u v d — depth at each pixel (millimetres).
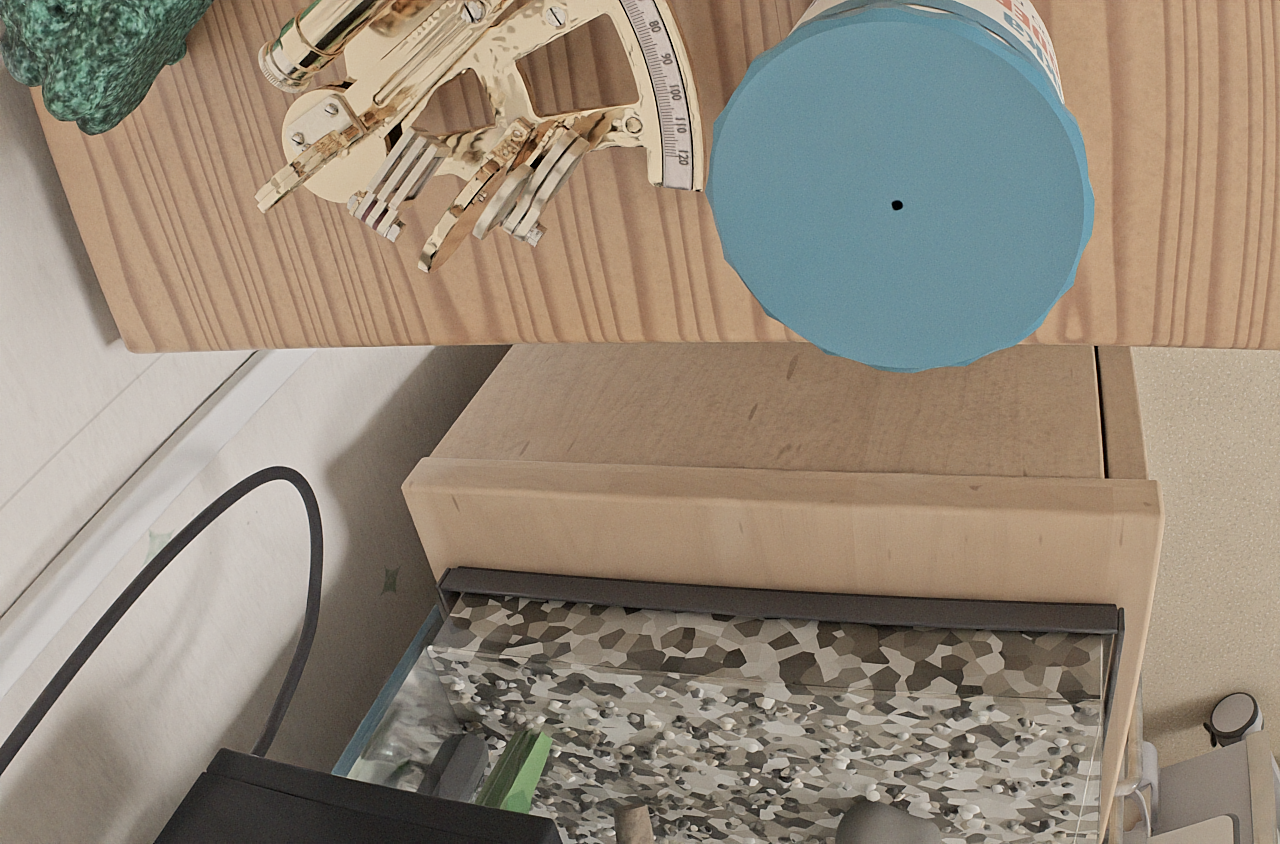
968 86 161
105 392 400
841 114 171
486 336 331
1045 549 407
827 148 175
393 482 605
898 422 474
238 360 479
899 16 159
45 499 371
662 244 294
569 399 543
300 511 525
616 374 555
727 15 251
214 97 310
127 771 407
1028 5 213
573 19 234
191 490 450
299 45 224
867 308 190
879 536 429
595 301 311
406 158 242
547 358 584
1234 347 255
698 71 262
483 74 249
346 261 331
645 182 284
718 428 497
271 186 242
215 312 362
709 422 502
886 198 177
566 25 236
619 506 464
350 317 343
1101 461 422
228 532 474
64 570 366
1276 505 1110
